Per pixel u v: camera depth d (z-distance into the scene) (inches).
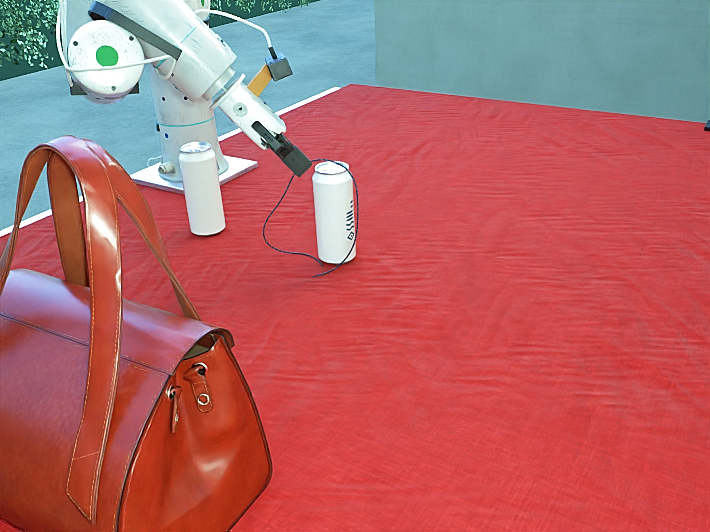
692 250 46.15
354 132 71.61
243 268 46.52
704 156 61.39
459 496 28.40
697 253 45.75
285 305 42.12
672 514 27.16
